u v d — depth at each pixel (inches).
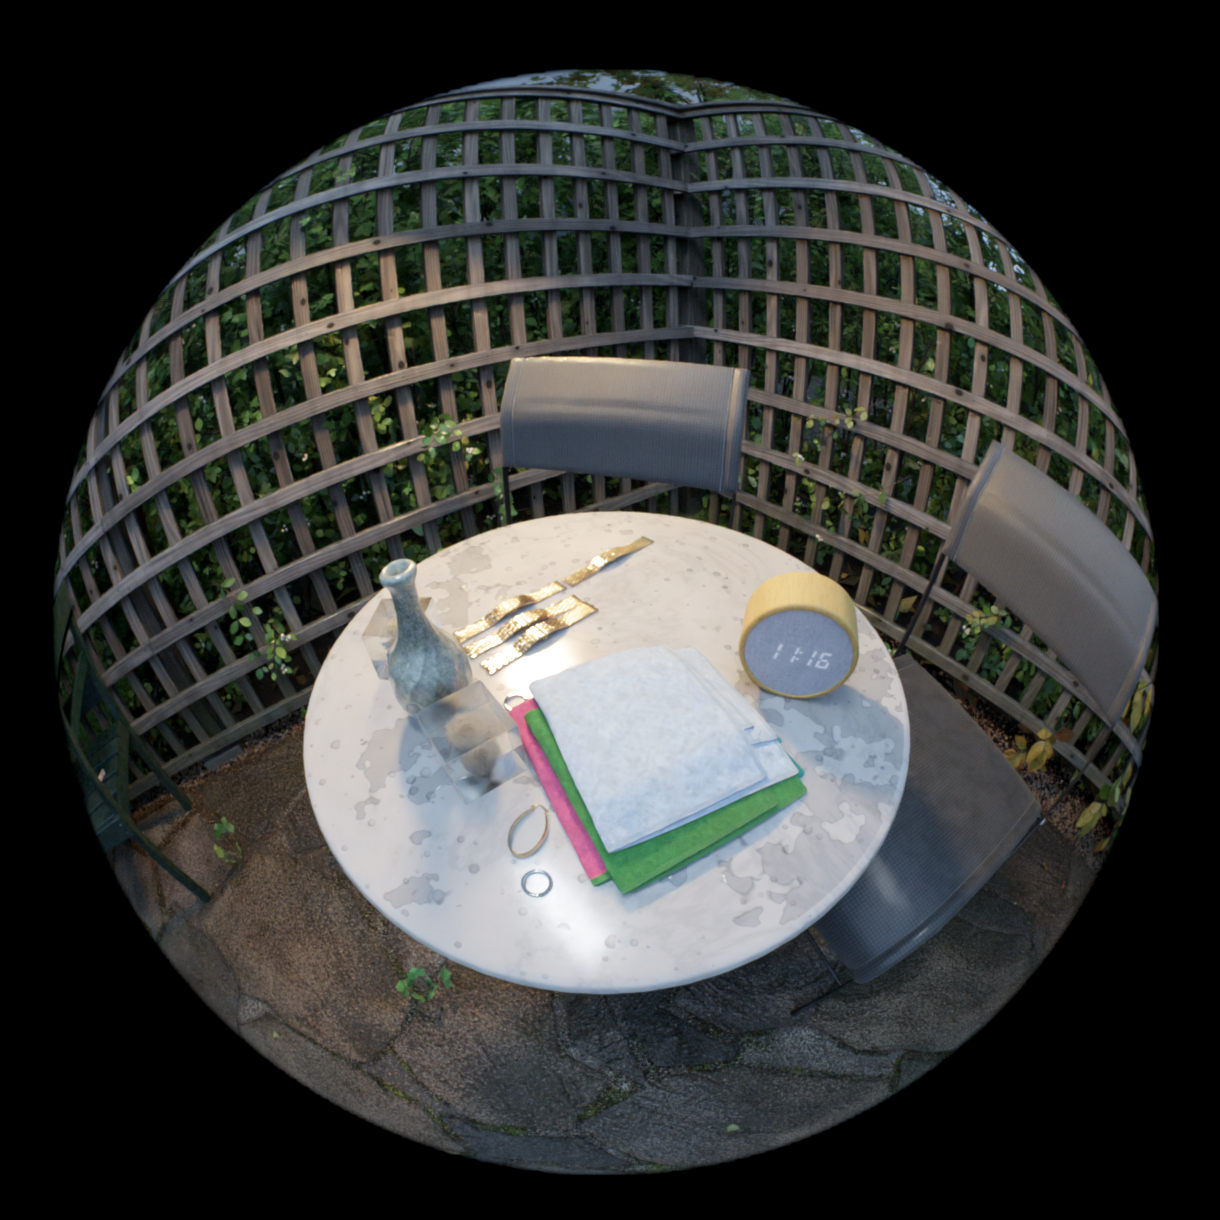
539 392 36.08
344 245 31.32
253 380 58.10
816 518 61.71
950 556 28.16
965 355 40.60
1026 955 23.56
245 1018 22.12
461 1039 27.66
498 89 23.92
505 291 44.55
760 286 49.90
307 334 34.58
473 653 20.04
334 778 15.26
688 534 27.12
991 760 24.85
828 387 51.12
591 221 44.66
